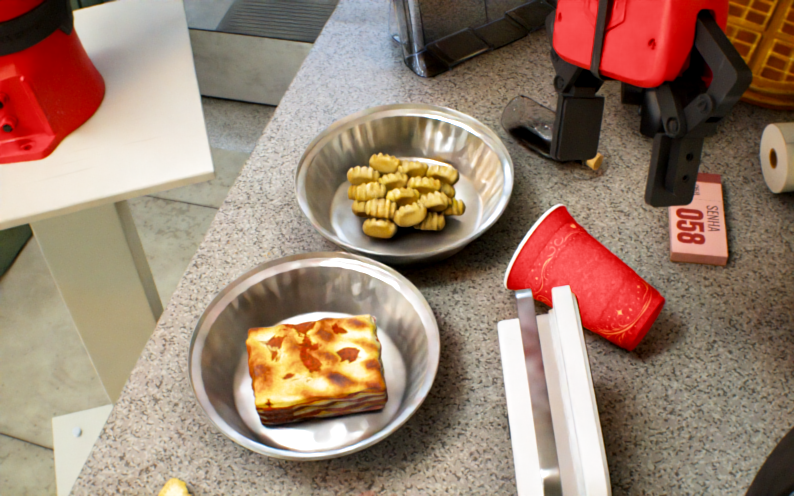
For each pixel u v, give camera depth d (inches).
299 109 37.91
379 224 32.45
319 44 40.71
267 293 30.44
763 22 38.54
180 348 30.44
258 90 92.23
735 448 27.23
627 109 37.24
